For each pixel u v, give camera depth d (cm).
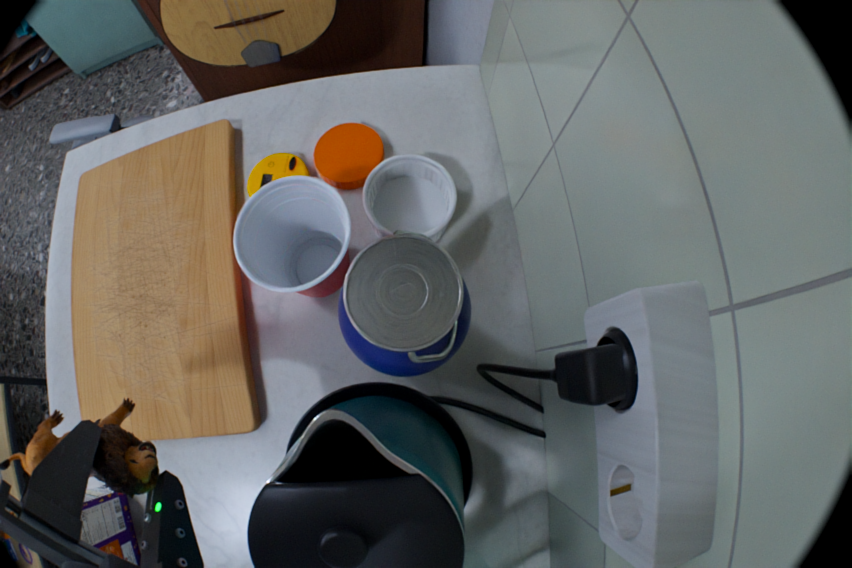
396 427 27.6
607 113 21.5
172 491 22.3
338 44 86.9
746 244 12.2
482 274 44.5
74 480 15.9
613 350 16.7
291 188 34.5
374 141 44.7
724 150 12.5
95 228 43.3
